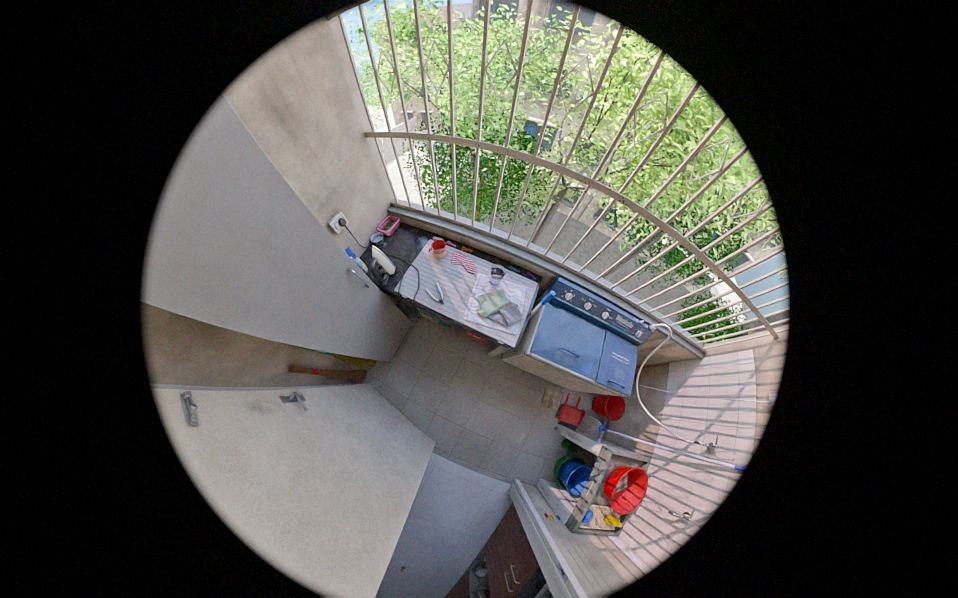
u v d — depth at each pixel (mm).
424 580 767
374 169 818
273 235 346
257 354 582
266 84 188
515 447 1370
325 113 416
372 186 876
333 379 1251
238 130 144
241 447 263
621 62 728
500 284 988
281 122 308
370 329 1061
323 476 423
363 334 1006
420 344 1711
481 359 1669
